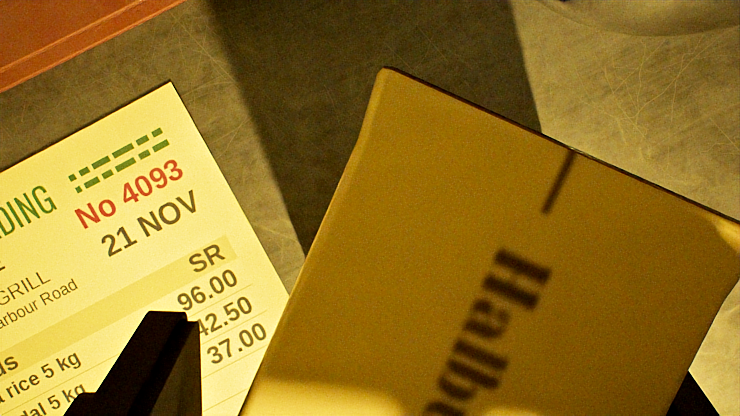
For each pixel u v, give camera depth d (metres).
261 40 0.251
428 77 0.250
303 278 0.095
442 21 0.248
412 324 0.095
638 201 0.092
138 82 0.254
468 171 0.093
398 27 0.249
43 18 0.231
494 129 0.092
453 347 0.095
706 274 0.093
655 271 0.093
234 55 0.252
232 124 0.254
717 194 0.250
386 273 0.095
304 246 0.258
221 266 0.259
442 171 0.093
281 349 0.096
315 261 0.095
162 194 0.257
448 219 0.093
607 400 0.095
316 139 0.254
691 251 0.093
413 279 0.094
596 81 0.248
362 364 0.096
